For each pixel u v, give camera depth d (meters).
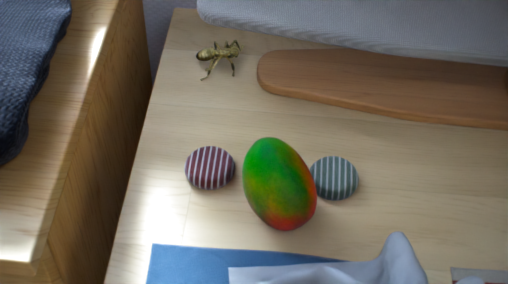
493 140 0.730
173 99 0.758
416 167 0.704
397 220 0.662
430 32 0.679
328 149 0.717
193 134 0.726
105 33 0.705
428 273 0.624
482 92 0.757
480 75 0.775
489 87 0.762
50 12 0.662
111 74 0.739
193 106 0.752
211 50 0.779
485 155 0.716
